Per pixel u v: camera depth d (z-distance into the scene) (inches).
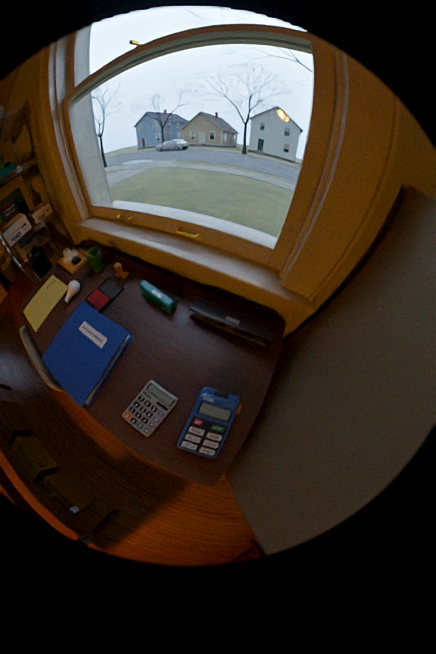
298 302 15.50
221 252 20.45
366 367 5.20
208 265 19.00
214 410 12.83
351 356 7.25
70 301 23.04
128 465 23.43
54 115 9.39
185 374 16.85
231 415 12.38
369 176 4.56
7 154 23.44
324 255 11.50
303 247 12.36
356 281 9.62
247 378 16.21
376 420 2.11
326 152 6.72
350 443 2.65
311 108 4.49
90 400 13.88
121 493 15.59
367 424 2.53
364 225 7.04
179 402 14.81
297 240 13.39
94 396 14.37
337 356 8.99
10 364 35.60
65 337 17.28
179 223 21.07
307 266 13.39
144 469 23.20
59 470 14.83
